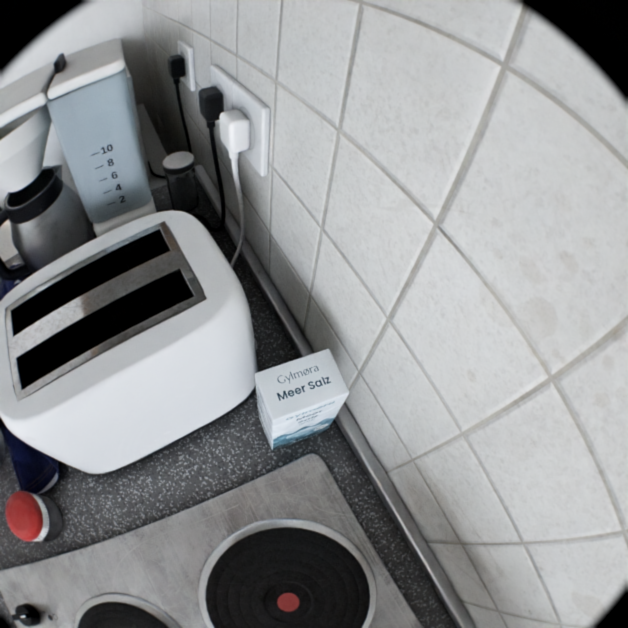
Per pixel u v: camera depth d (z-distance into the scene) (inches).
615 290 3.84
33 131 10.31
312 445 16.69
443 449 10.41
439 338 8.71
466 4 3.36
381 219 8.87
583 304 4.54
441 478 11.13
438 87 5.14
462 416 8.94
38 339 9.81
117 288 10.91
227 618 11.99
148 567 13.06
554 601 6.58
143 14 24.34
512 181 4.89
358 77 6.80
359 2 5.16
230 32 10.85
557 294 5.00
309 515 14.99
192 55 15.77
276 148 12.42
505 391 7.09
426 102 5.61
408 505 14.65
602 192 3.41
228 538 13.99
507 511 8.16
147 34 25.89
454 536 11.56
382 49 5.65
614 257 3.66
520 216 5.09
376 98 6.73
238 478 15.69
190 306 10.82
